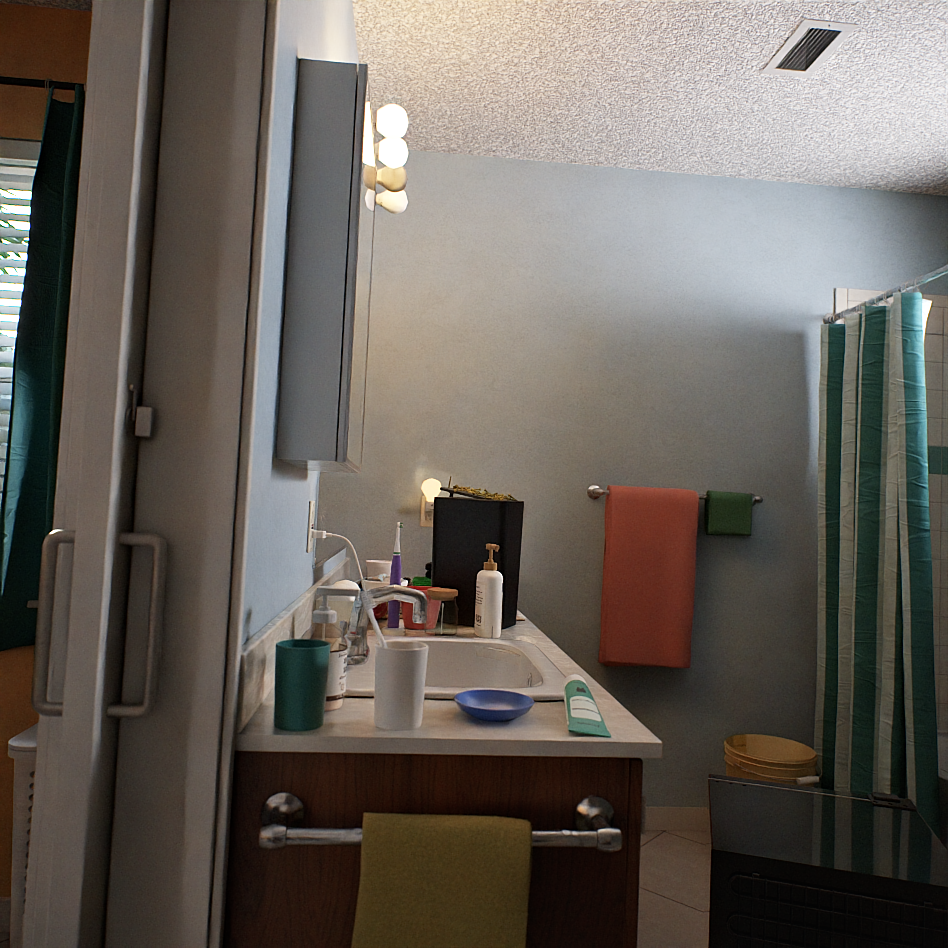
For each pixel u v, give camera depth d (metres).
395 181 2.029
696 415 2.918
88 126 0.946
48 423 2.038
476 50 2.232
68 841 0.834
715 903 1.513
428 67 2.329
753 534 2.915
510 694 1.138
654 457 2.895
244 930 0.948
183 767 0.911
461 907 0.878
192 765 0.912
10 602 1.970
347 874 0.963
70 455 0.918
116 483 0.873
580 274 2.906
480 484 2.831
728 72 2.284
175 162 0.947
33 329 2.003
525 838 0.898
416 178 2.868
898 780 2.448
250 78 0.961
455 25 2.121
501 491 2.837
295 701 0.972
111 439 0.860
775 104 2.447
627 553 2.761
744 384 2.942
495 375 2.857
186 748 0.913
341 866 0.962
